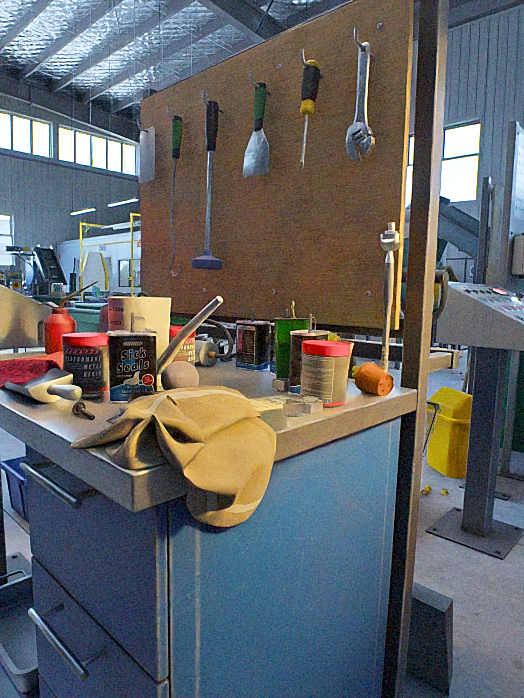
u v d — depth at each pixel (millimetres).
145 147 1323
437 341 1747
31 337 1343
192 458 463
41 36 14167
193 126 1225
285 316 980
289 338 864
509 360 2730
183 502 519
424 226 850
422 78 831
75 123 18619
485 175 11403
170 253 1331
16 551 1789
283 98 1013
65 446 544
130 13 12829
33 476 613
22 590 1216
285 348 869
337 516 754
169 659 529
